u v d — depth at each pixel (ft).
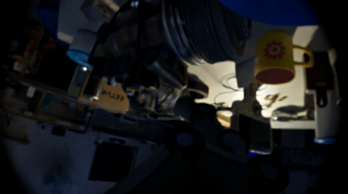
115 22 0.871
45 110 6.905
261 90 2.032
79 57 1.638
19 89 5.251
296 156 9.638
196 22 0.550
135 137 9.766
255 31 1.099
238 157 0.164
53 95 6.339
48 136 6.933
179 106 0.351
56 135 7.159
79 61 1.668
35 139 6.565
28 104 6.513
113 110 2.974
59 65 7.491
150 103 1.625
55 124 6.620
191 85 2.191
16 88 5.165
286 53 0.956
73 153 7.553
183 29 0.607
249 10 0.267
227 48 0.592
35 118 6.136
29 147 6.360
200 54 0.656
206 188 0.192
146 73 0.808
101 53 1.314
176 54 0.702
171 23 0.610
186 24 0.571
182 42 0.638
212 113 0.309
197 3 0.520
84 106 7.557
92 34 1.520
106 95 2.616
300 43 1.071
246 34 0.605
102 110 8.111
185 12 0.563
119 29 0.825
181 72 0.832
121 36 0.826
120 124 9.251
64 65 7.641
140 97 1.502
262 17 0.274
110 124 8.636
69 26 1.498
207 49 0.614
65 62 7.679
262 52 1.053
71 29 1.547
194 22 0.555
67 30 1.576
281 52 0.962
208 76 1.986
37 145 6.589
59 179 6.508
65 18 1.376
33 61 6.745
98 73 1.257
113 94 2.688
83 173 7.730
